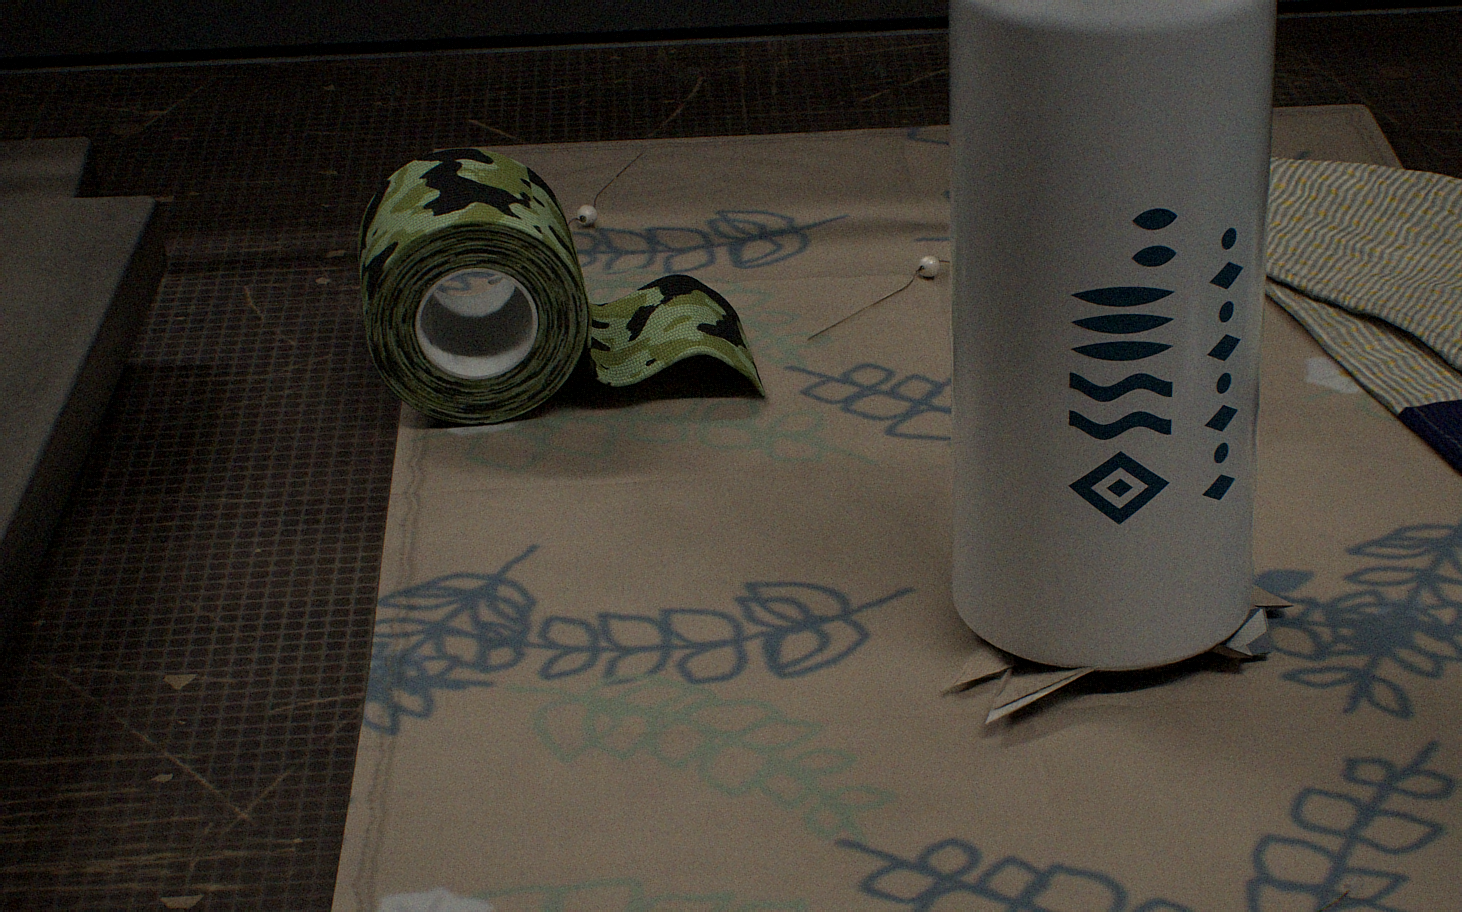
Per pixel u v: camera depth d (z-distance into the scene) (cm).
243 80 106.3
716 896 64.0
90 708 71.3
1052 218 65.3
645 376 82.8
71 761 69.3
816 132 100.5
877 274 90.3
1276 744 68.2
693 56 107.2
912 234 93.2
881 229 93.5
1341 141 98.4
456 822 66.7
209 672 72.5
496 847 65.8
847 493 78.9
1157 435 67.2
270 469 81.3
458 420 82.6
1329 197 91.1
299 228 95.1
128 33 107.7
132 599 75.6
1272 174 91.8
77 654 73.4
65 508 79.7
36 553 71.9
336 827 66.8
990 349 67.6
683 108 102.9
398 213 82.2
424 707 70.7
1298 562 75.2
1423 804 66.1
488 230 80.4
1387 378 82.9
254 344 88.0
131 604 75.4
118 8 107.3
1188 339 66.5
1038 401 67.3
